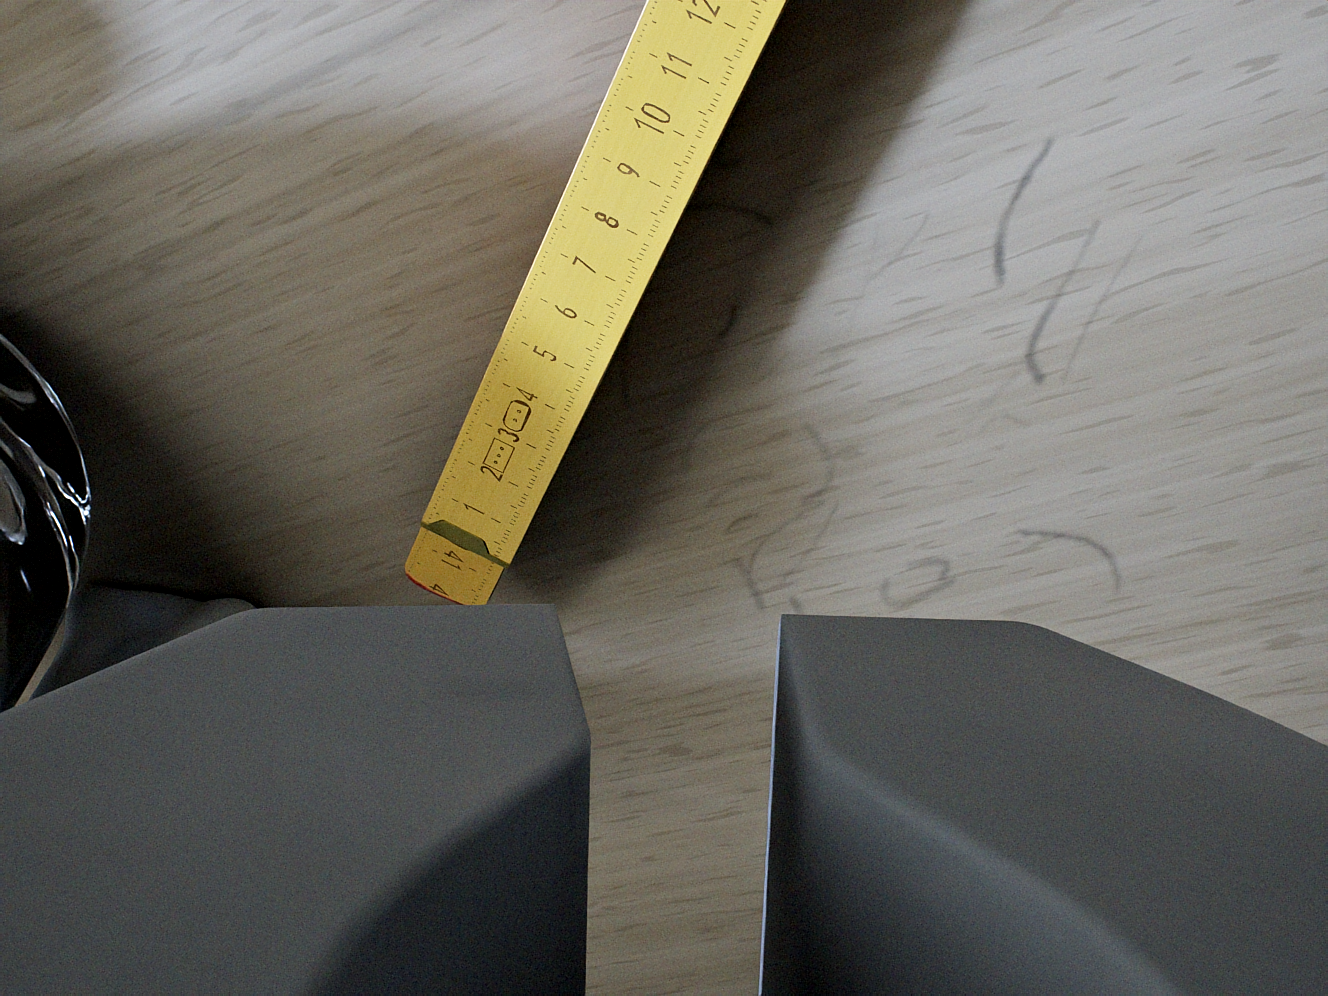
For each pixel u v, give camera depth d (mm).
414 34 366
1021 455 385
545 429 386
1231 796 88
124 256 419
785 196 364
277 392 430
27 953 71
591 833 491
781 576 421
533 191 379
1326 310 347
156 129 396
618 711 461
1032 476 387
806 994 96
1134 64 330
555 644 107
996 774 90
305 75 378
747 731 453
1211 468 374
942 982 85
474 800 85
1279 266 345
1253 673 401
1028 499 390
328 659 104
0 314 440
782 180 362
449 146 379
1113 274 355
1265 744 95
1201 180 339
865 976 90
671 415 403
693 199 370
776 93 352
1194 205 342
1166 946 74
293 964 71
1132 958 73
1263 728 97
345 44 371
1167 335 359
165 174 402
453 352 409
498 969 86
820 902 93
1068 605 404
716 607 432
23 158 411
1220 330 356
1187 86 330
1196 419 368
